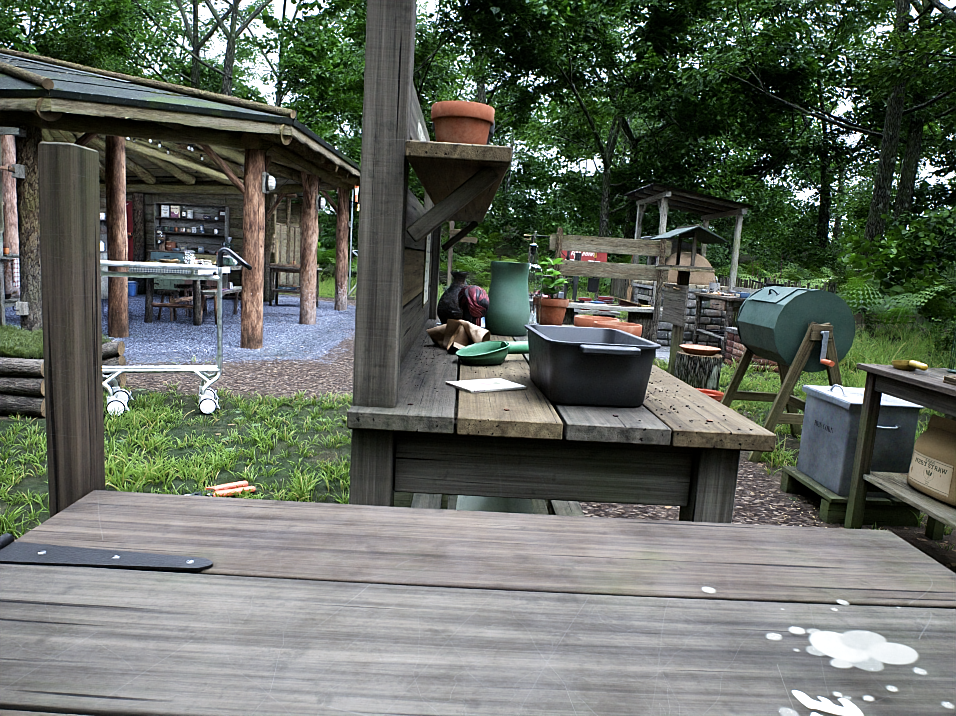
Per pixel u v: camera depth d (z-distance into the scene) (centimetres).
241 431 391.5
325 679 40.1
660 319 957.0
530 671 42.2
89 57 2331.4
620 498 99.4
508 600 51.0
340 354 704.0
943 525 284.8
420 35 2295.4
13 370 385.9
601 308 749.7
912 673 44.1
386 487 96.7
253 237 691.0
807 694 41.3
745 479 357.1
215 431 388.2
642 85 2598.4
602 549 61.2
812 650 46.3
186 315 979.2
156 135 633.7
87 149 64.1
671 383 130.4
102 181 1367.7
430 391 108.4
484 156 87.3
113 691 37.7
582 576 55.7
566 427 93.0
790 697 41.0
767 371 749.4
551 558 58.8
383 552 57.9
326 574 53.3
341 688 39.4
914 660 45.7
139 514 62.5
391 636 45.2
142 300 1185.2
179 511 63.8
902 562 61.9
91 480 68.2
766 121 2612.7
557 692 40.3
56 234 62.6
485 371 131.0
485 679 41.1
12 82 572.9
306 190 916.5
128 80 719.4
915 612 52.5
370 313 93.1
